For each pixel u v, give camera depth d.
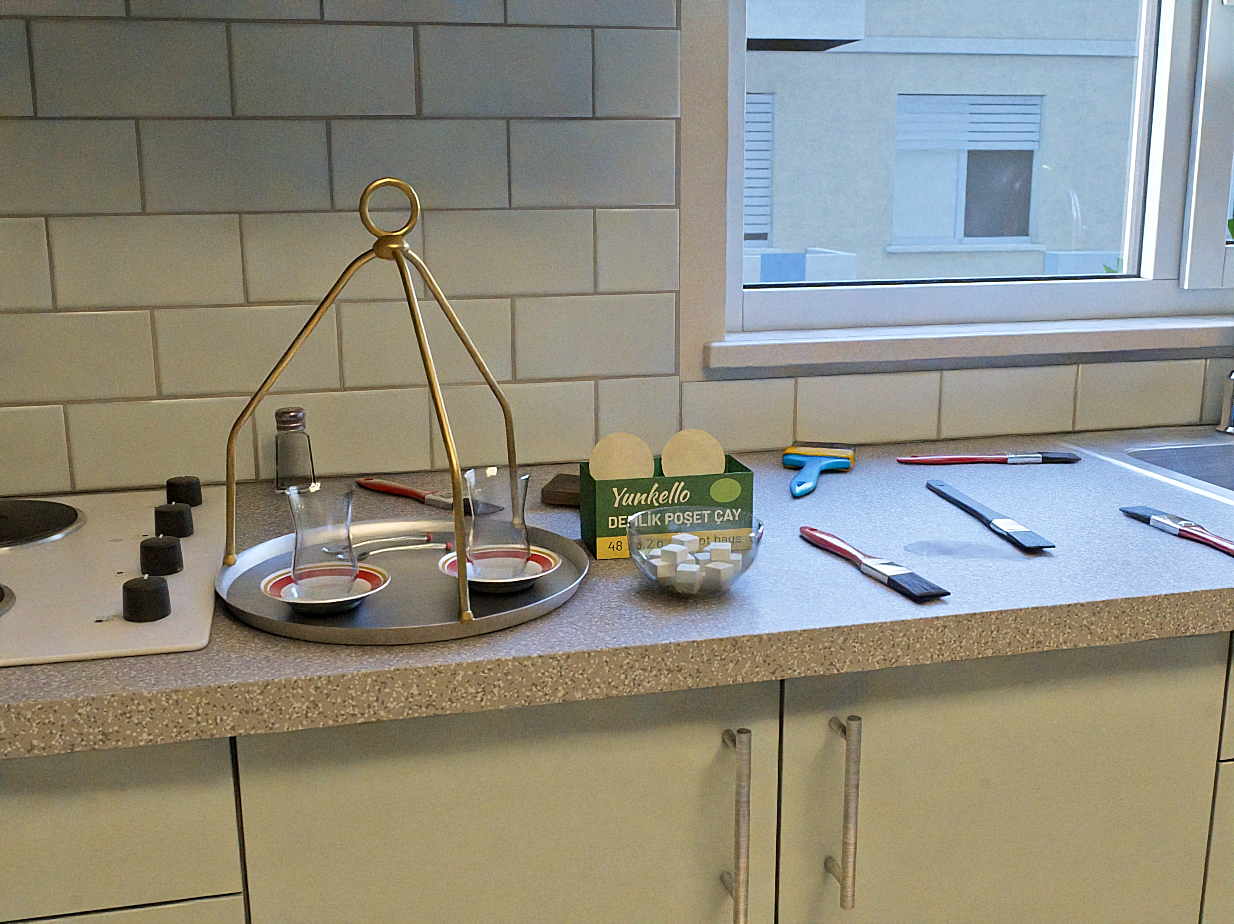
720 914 1.058
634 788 1.013
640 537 1.157
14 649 0.926
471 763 0.975
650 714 1.003
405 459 1.498
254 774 0.936
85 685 0.874
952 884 1.109
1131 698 1.113
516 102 1.442
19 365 1.374
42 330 1.373
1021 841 1.117
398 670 0.903
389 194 1.430
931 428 1.656
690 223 1.526
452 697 0.917
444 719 0.962
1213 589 1.060
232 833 0.941
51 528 1.220
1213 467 1.632
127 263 1.379
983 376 1.658
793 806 1.053
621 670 0.945
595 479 1.206
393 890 0.982
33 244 1.352
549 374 1.518
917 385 1.638
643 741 1.006
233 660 0.919
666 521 1.159
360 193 1.422
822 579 1.094
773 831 1.053
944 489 1.373
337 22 1.380
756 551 1.177
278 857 0.954
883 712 1.054
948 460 1.523
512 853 1.000
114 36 1.328
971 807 1.096
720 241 1.540
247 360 1.431
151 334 1.402
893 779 1.071
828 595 1.052
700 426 1.578
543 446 1.536
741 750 0.981
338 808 0.957
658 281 1.526
